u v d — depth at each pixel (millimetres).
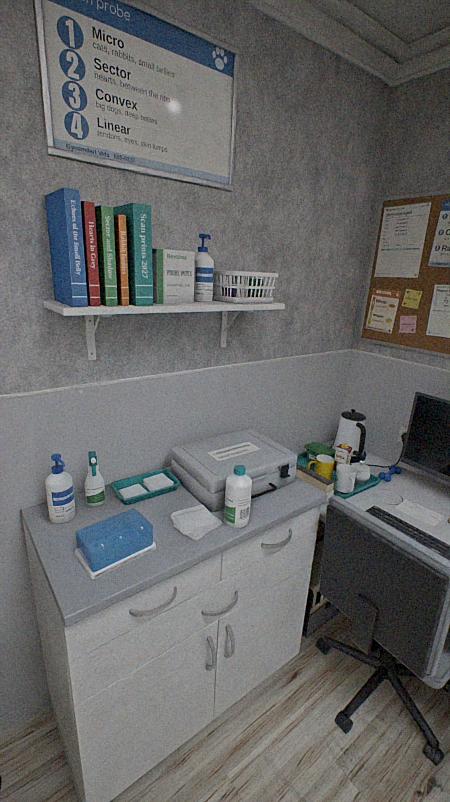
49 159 971
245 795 1239
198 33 1087
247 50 1197
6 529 1173
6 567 1208
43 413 1139
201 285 1218
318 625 1815
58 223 919
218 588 1149
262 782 1272
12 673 1332
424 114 1537
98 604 869
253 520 1176
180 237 1243
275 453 1367
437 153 1523
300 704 1508
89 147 1013
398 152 1641
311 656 1698
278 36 1245
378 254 1772
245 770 1301
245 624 1295
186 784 1258
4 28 851
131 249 994
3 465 1114
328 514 1286
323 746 1378
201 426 1522
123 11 972
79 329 1136
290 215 1489
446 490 1668
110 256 952
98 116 1005
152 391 1341
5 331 1022
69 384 1165
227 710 1475
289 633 1502
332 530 1289
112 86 1004
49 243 1010
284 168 1409
